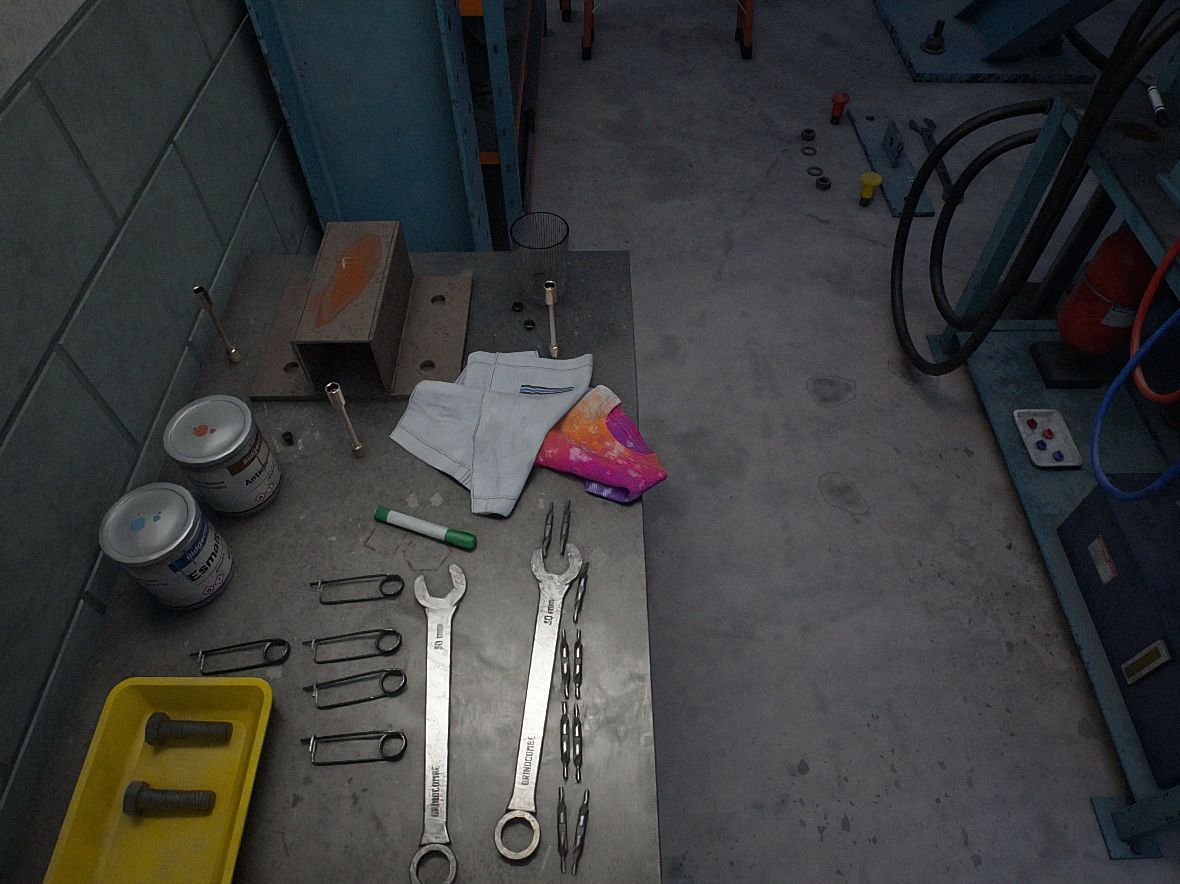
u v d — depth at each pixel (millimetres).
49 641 817
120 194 951
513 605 918
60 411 840
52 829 770
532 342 1175
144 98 1001
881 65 3150
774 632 1688
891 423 2032
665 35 3303
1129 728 1459
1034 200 1755
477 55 2164
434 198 1587
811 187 2648
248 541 971
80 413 874
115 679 865
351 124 1452
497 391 1083
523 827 774
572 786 797
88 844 746
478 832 771
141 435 995
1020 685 1613
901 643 1671
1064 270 2142
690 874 1408
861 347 2197
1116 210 2576
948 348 2148
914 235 2494
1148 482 1549
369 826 774
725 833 1449
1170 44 3282
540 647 880
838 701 1597
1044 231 1469
